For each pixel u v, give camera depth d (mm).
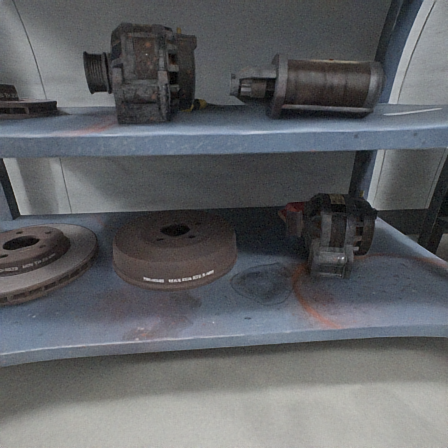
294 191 1001
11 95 536
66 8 756
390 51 772
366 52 847
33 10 756
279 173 970
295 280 595
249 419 505
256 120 453
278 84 415
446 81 900
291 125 391
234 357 619
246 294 555
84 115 549
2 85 519
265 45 818
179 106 489
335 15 805
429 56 869
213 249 593
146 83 429
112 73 449
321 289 569
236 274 614
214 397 540
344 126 376
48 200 946
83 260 617
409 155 982
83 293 562
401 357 621
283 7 787
